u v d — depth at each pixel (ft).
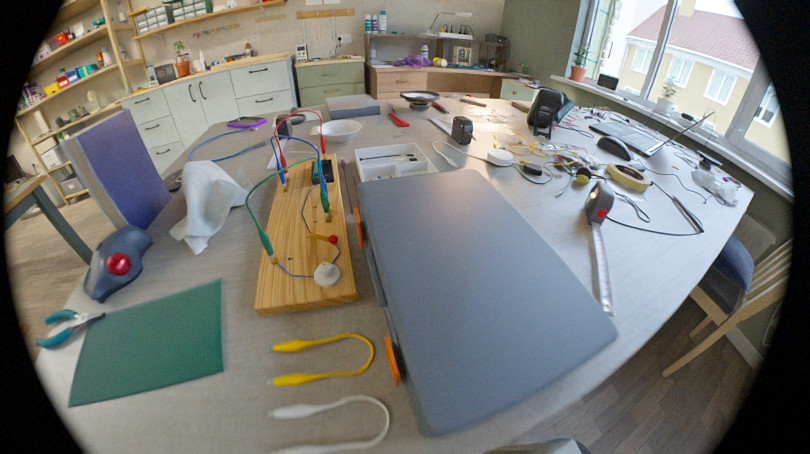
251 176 1.320
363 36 6.450
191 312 0.622
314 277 0.715
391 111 2.325
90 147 0.581
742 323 1.903
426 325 0.480
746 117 1.810
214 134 1.990
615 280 0.758
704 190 1.450
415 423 0.460
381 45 6.876
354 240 0.935
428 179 0.932
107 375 0.390
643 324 0.596
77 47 3.091
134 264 0.702
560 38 5.154
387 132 1.845
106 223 4.349
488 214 0.771
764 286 1.068
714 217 1.100
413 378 0.397
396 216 0.755
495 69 6.432
